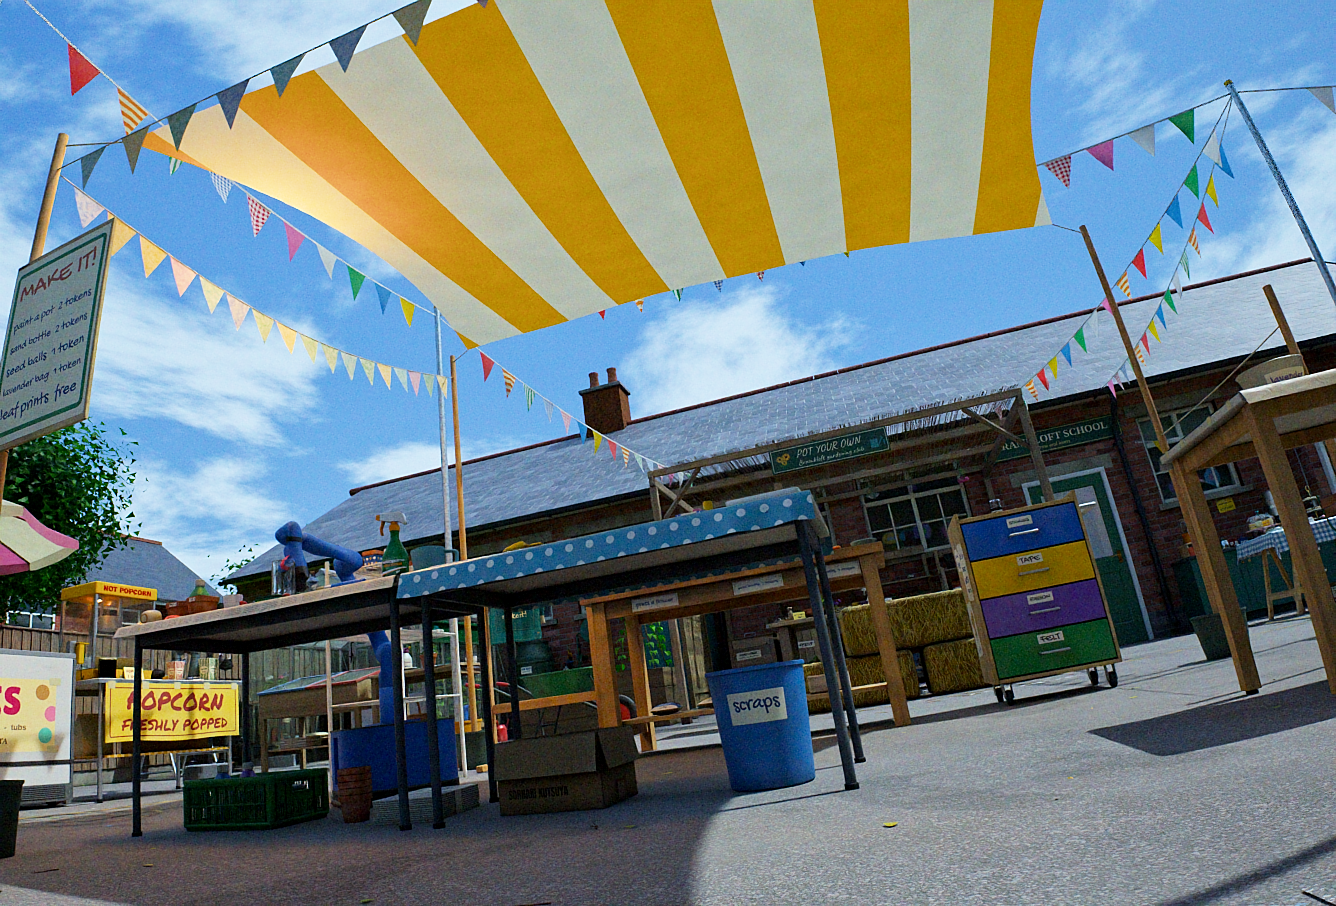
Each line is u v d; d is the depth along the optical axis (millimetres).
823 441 6973
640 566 2461
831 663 1768
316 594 2222
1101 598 3144
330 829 2152
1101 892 698
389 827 2081
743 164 3290
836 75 2888
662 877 1111
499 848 1547
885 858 1016
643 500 10467
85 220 2595
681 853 1269
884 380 12131
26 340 2205
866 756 2271
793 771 1887
